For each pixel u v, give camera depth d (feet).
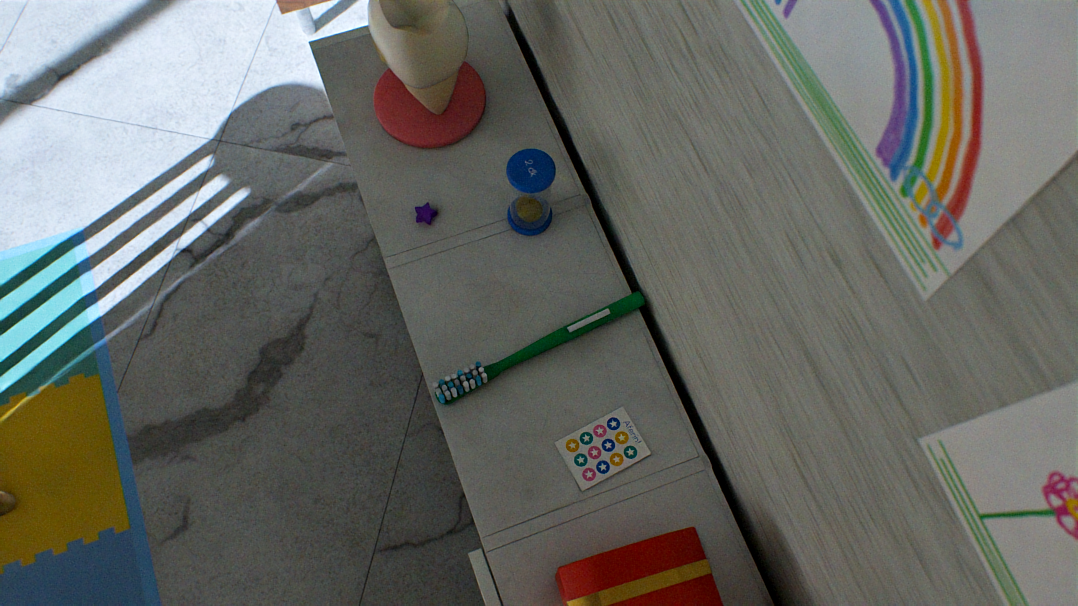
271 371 5.627
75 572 5.136
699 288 2.956
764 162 2.173
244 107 6.384
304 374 5.621
